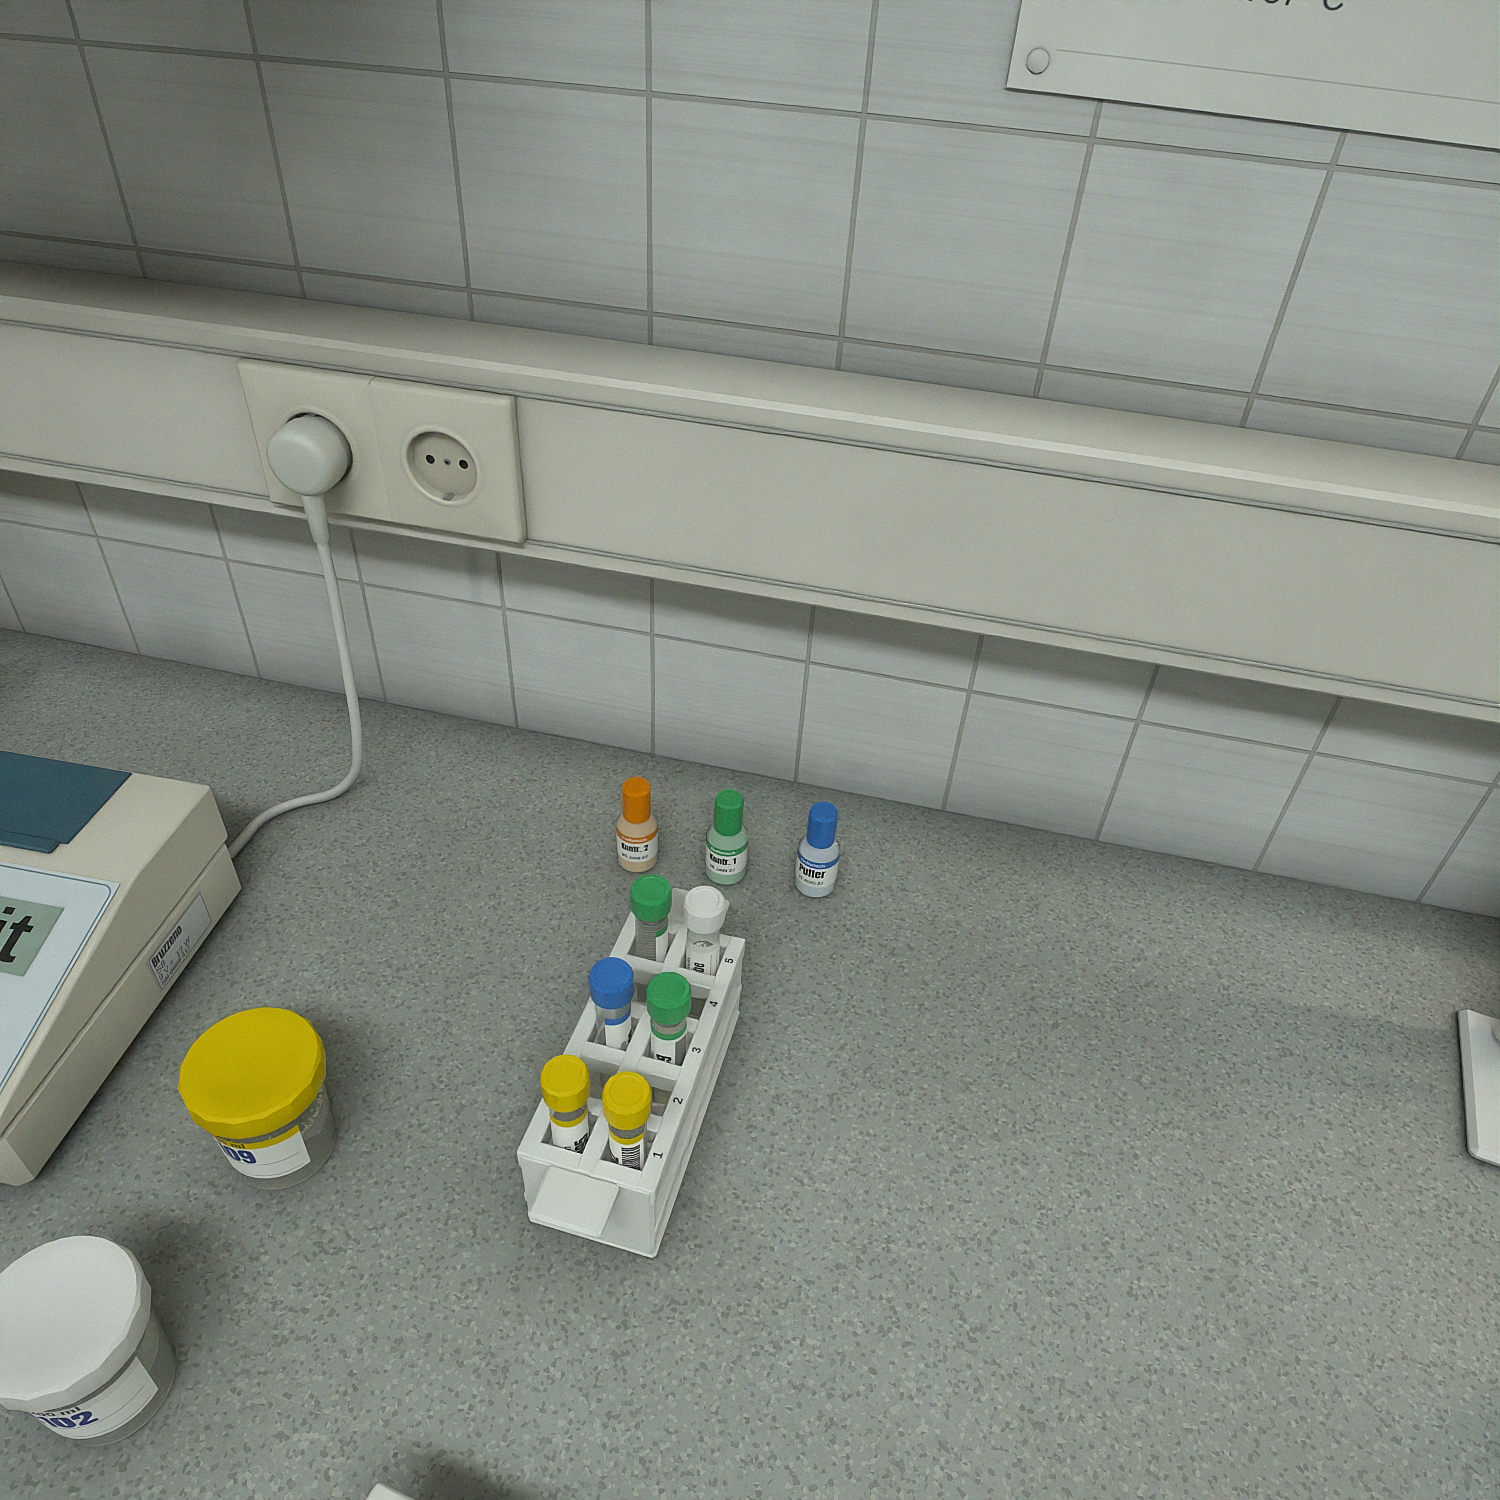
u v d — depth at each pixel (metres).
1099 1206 0.530
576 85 0.510
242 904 0.647
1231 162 0.469
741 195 0.524
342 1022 0.589
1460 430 0.514
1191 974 0.641
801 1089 0.572
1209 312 0.508
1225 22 0.438
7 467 0.666
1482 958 0.661
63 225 0.616
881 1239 0.513
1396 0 0.421
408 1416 0.447
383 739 0.765
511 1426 0.446
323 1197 0.515
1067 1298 0.496
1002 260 0.515
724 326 0.566
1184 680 0.632
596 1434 0.445
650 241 0.548
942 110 0.483
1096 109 0.469
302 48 0.528
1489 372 0.496
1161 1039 0.606
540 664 0.738
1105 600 0.552
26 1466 0.426
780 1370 0.467
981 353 0.544
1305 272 0.489
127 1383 0.415
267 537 0.724
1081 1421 0.457
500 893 0.663
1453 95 0.435
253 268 0.606
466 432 0.566
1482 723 0.605
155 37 0.540
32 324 0.595
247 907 0.646
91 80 0.561
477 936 0.638
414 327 0.582
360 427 0.579
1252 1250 0.517
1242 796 0.673
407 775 0.738
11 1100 0.481
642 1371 0.465
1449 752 0.621
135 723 0.765
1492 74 0.428
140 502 0.731
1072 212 0.496
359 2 0.509
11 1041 0.494
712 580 0.599
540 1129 0.480
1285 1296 0.501
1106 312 0.519
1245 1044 0.606
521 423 0.566
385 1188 0.520
